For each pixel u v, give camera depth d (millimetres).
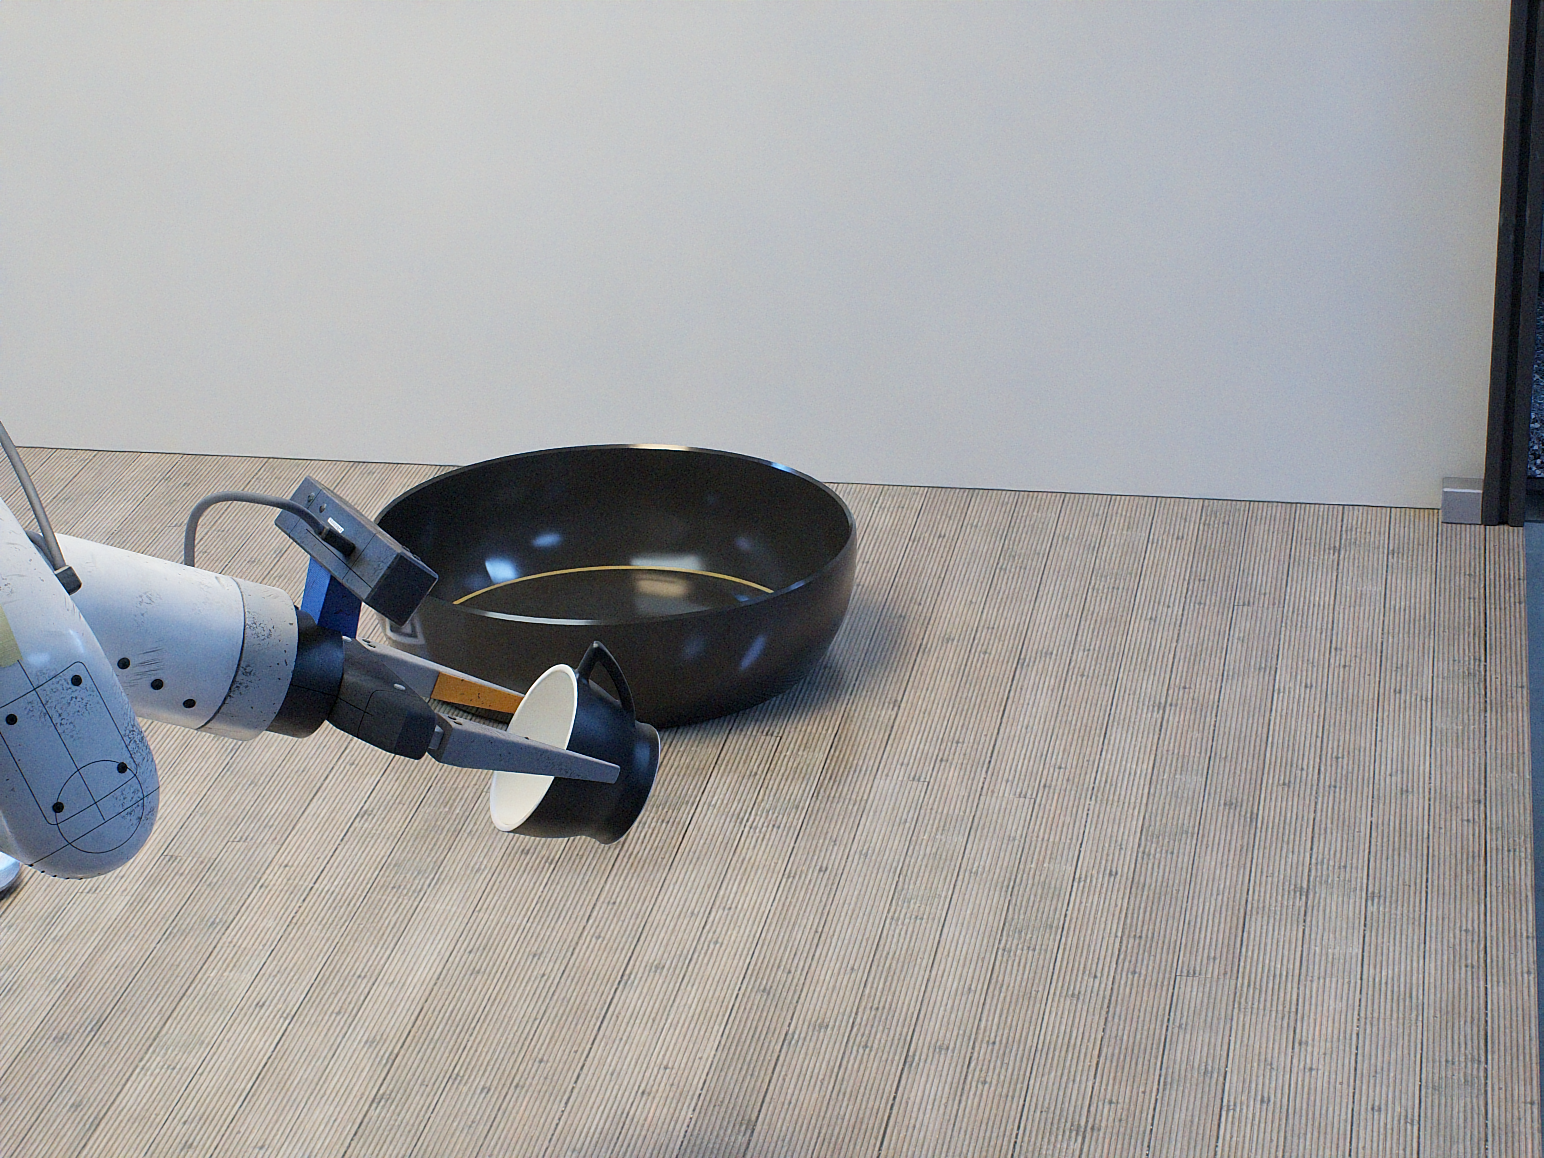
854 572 2554
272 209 2880
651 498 2722
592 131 2814
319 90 2838
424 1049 2084
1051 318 2808
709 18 2766
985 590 2682
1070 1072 2049
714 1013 2117
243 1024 2114
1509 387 2745
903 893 2249
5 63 2872
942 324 2824
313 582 1839
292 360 2924
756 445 2885
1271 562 2722
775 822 2341
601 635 2415
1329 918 2210
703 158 2807
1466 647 2574
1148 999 2123
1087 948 2180
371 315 2898
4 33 2863
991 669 2553
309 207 2874
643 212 2831
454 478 2670
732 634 2439
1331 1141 1977
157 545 2790
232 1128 2009
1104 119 2745
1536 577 2942
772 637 2460
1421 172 2720
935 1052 2072
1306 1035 2082
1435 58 2688
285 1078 2057
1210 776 2391
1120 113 2741
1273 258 2762
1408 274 2750
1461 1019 2096
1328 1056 2060
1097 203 2769
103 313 2936
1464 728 2452
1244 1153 1968
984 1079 2043
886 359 2842
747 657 2454
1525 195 2690
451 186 2849
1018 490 2864
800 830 2330
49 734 1692
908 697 2513
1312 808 2346
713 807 2362
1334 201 2739
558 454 2708
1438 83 2694
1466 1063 2050
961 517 2814
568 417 2903
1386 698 2498
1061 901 2236
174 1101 2037
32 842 1704
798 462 2884
